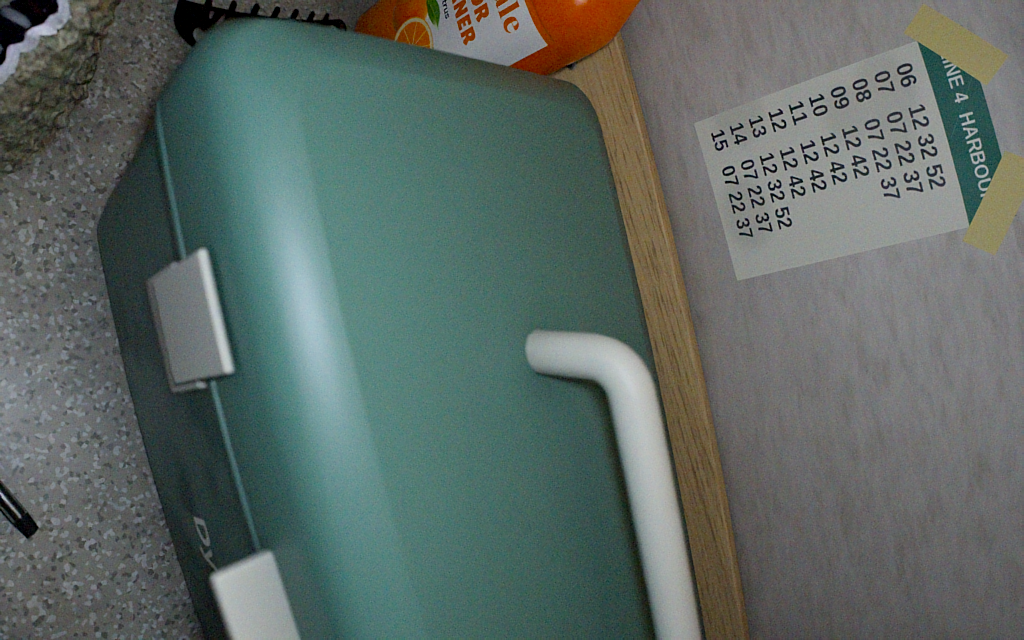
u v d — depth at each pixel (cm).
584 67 37.9
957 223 27.5
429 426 17.2
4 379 21.8
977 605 29.7
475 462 18.3
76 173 25.0
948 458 29.9
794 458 35.7
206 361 15.9
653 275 38.0
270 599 16.2
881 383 31.7
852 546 34.2
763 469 37.1
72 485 23.3
